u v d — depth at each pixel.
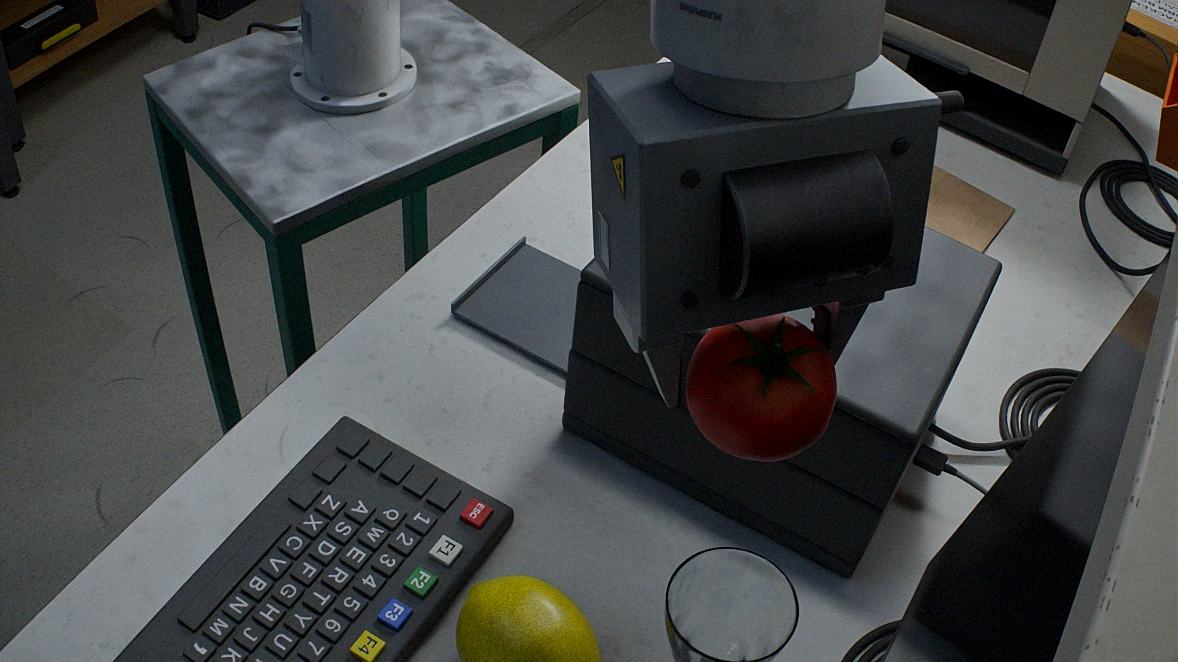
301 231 0.893
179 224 1.120
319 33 0.933
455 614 0.659
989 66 1.031
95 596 0.630
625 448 0.741
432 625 0.651
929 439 0.800
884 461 0.615
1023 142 1.061
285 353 0.994
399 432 0.754
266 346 1.987
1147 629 0.163
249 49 1.043
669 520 0.727
